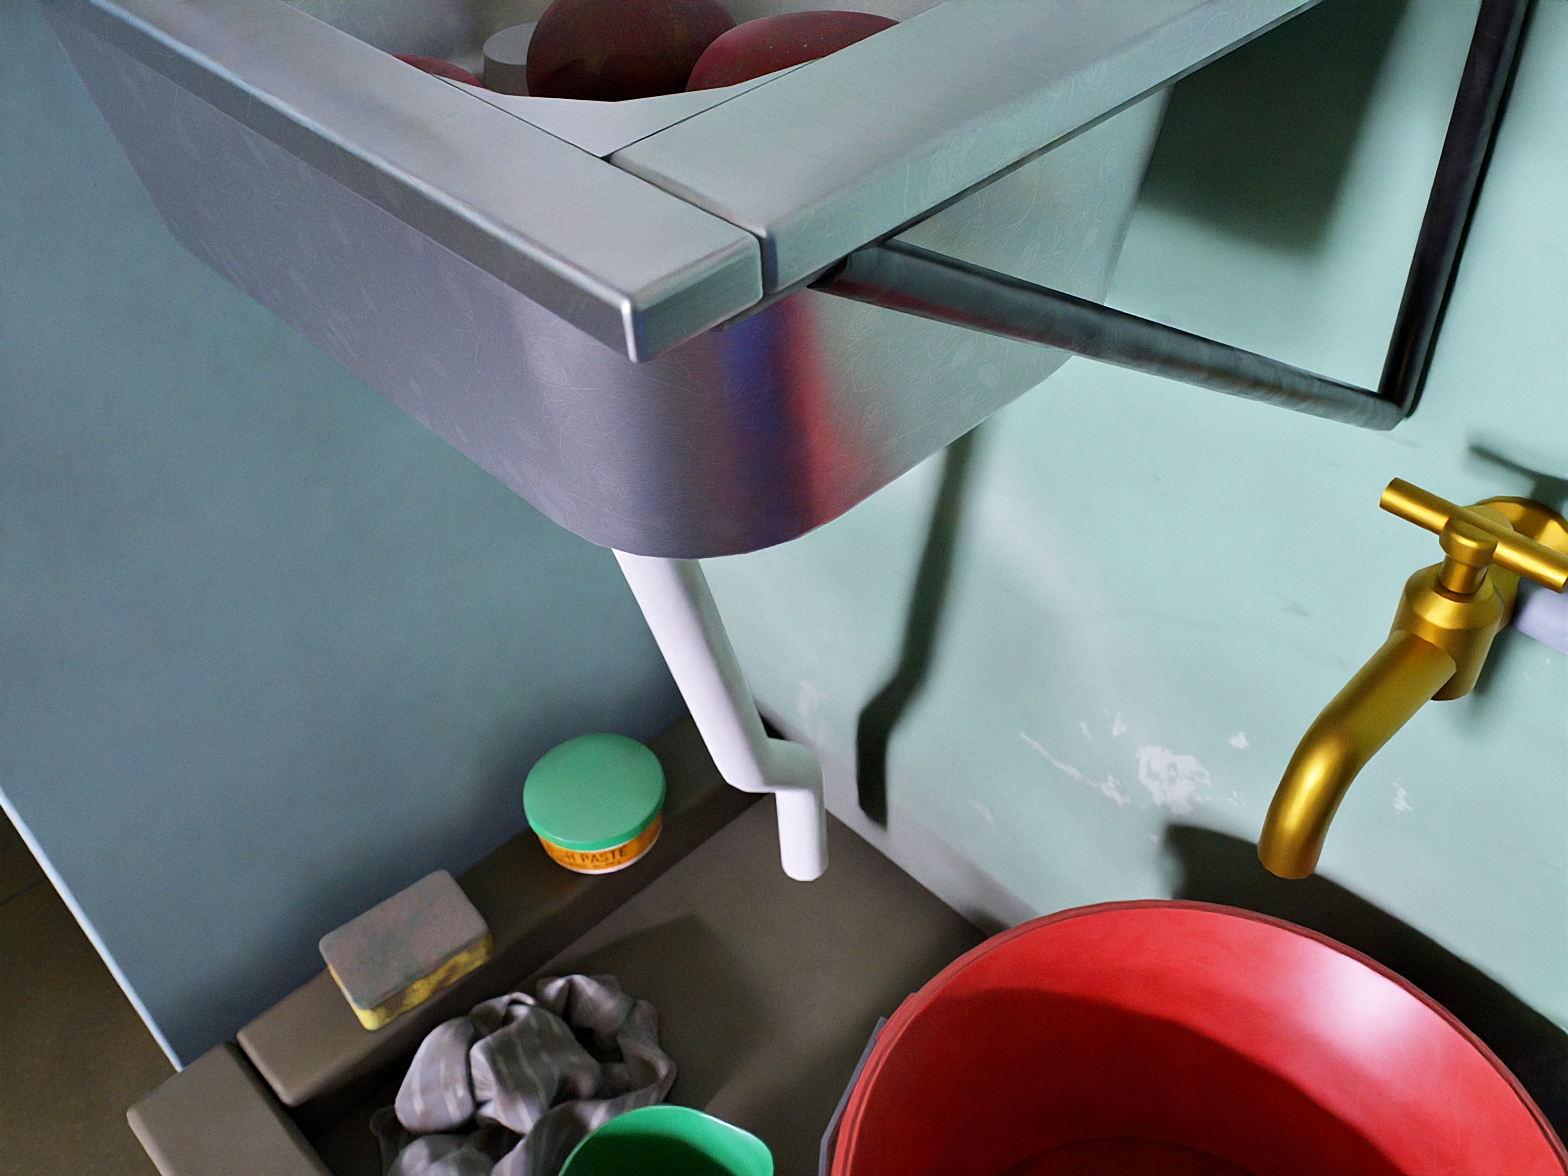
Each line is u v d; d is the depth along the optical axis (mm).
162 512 765
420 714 972
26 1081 1048
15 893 1171
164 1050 1020
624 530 382
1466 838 645
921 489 815
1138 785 805
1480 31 452
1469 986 691
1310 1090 727
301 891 973
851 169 254
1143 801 809
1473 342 522
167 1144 889
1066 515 735
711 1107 941
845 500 394
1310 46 511
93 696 789
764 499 374
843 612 947
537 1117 903
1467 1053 640
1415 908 691
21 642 744
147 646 798
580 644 1052
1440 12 472
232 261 486
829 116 270
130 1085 1041
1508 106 471
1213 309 601
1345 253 542
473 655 980
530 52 472
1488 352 520
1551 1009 659
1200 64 334
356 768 954
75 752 798
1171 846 811
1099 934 705
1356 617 627
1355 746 485
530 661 1023
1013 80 277
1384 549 598
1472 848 645
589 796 1011
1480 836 638
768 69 413
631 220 245
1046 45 288
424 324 380
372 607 897
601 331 236
